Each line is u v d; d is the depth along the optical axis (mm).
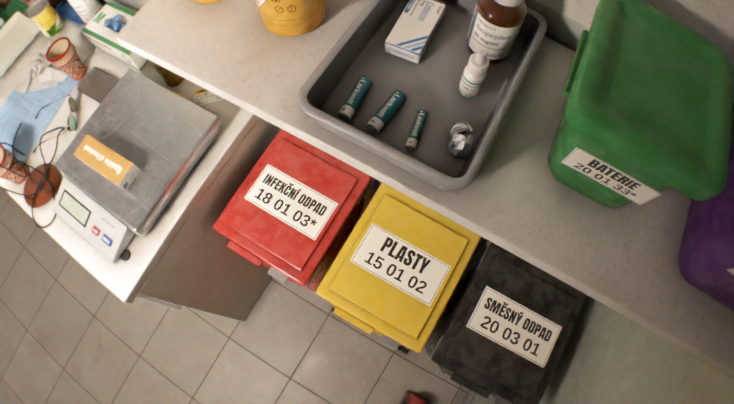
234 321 1673
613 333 788
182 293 1054
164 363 1610
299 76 448
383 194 992
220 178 967
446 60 450
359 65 448
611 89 287
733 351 340
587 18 414
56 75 999
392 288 912
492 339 871
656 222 389
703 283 343
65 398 1540
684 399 473
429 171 366
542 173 408
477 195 401
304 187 990
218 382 1589
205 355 1625
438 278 917
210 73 452
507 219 393
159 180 837
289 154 1020
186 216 905
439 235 950
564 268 376
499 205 397
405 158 370
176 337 1648
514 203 398
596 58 291
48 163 916
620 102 283
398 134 420
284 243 947
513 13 378
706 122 278
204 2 486
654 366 589
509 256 940
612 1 313
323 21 474
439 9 452
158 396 1563
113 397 1553
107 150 813
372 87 439
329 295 916
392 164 412
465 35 463
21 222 1819
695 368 486
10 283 1712
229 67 454
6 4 1148
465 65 448
